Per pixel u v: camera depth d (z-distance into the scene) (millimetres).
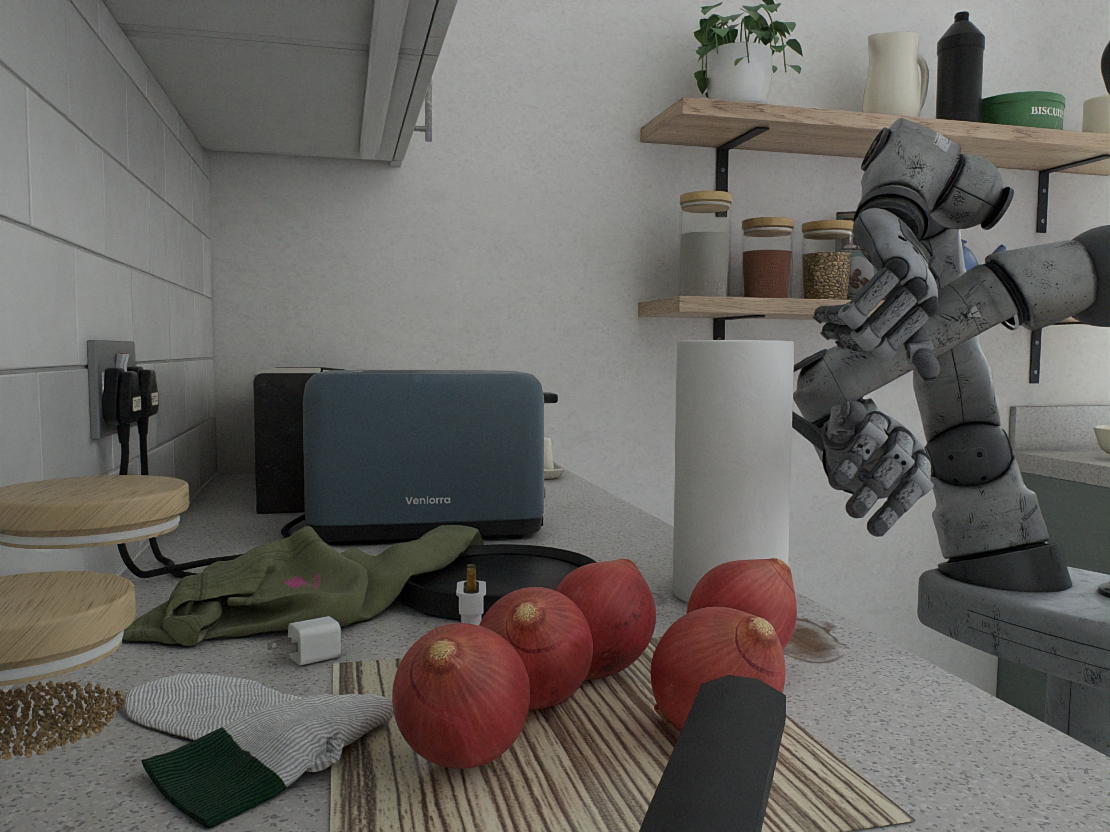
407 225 1542
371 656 606
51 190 646
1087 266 784
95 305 759
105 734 480
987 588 1134
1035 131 1607
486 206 1574
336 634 596
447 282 1567
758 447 706
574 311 1630
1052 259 792
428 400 942
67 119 694
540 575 766
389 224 1534
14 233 570
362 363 1541
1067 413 1907
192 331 1259
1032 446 1891
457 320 1577
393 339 1552
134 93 915
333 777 431
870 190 809
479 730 408
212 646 624
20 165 583
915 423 1835
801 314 1518
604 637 539
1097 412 1927
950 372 1160
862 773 441
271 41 905
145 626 648
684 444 734
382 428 935
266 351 1499
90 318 744
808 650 622
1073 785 429
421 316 1561
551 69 1584
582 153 1610
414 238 1547
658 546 953
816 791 420
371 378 936
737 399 702
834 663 597
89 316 741
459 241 1567
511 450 965
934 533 1869
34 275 607
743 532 710
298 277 1503
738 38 1669
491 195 1575
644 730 487
